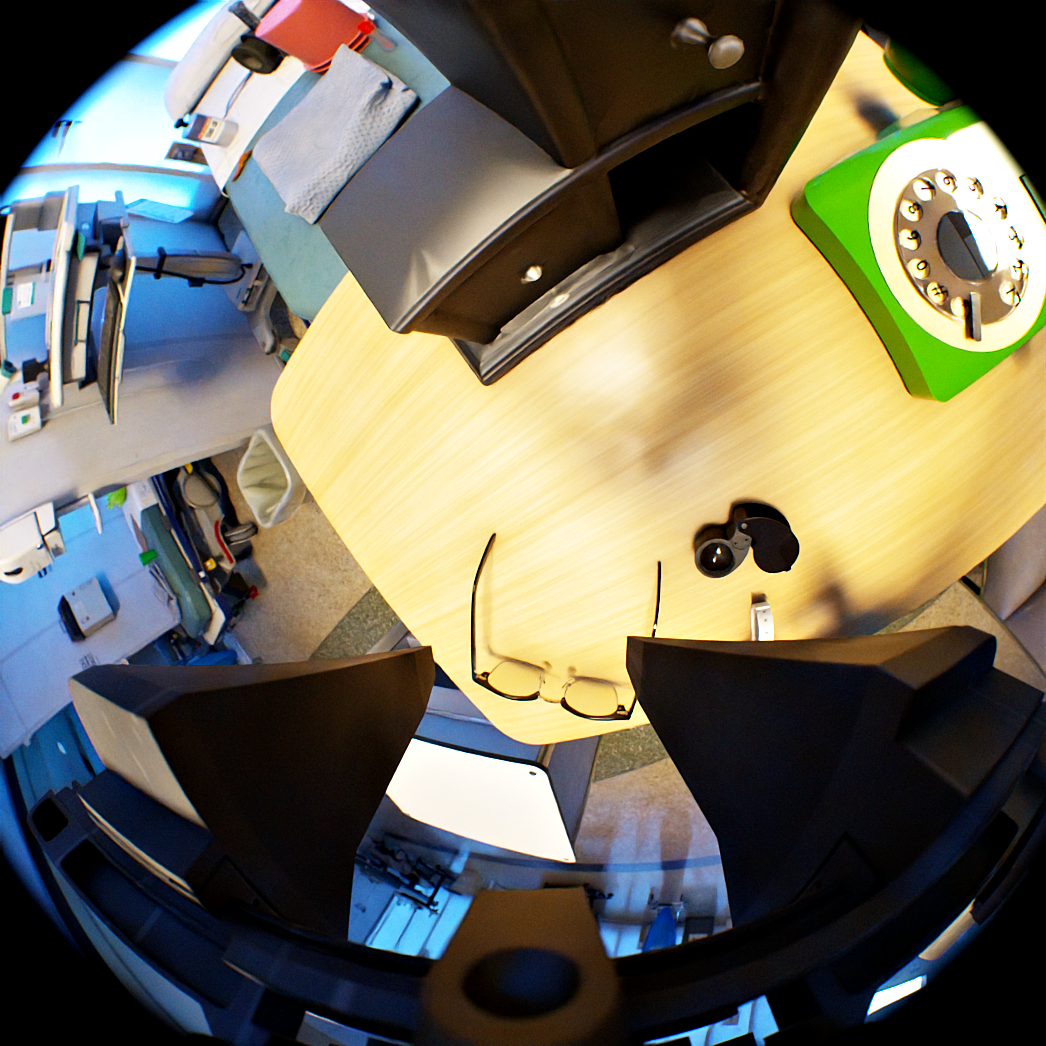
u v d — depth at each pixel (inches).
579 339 8.48
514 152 3.47
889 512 6.94
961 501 5.61
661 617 10.71
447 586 13.10
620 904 117.77
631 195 5.89
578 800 24.53
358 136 11.99
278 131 12.11
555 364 8.94
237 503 75.84
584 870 100.79
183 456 33.73
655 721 2.88
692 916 110.85
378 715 2.48
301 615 82.49
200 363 39.28
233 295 38.66
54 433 17.47
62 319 10.49
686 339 7.60
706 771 2.02
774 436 7.69
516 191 3.75
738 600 9.62
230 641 109.58
